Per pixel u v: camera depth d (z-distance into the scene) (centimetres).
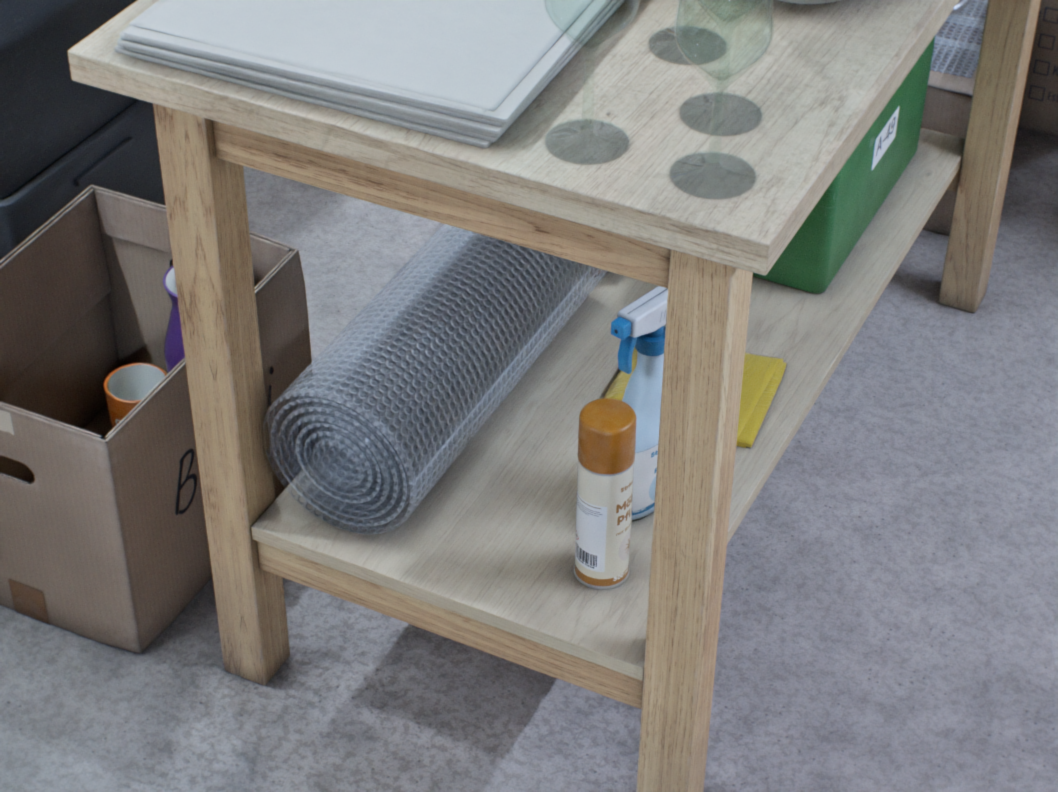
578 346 233.8
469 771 214.8
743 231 152.9
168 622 230.5
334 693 223.4
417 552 206.4
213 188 183.0
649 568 204.8
